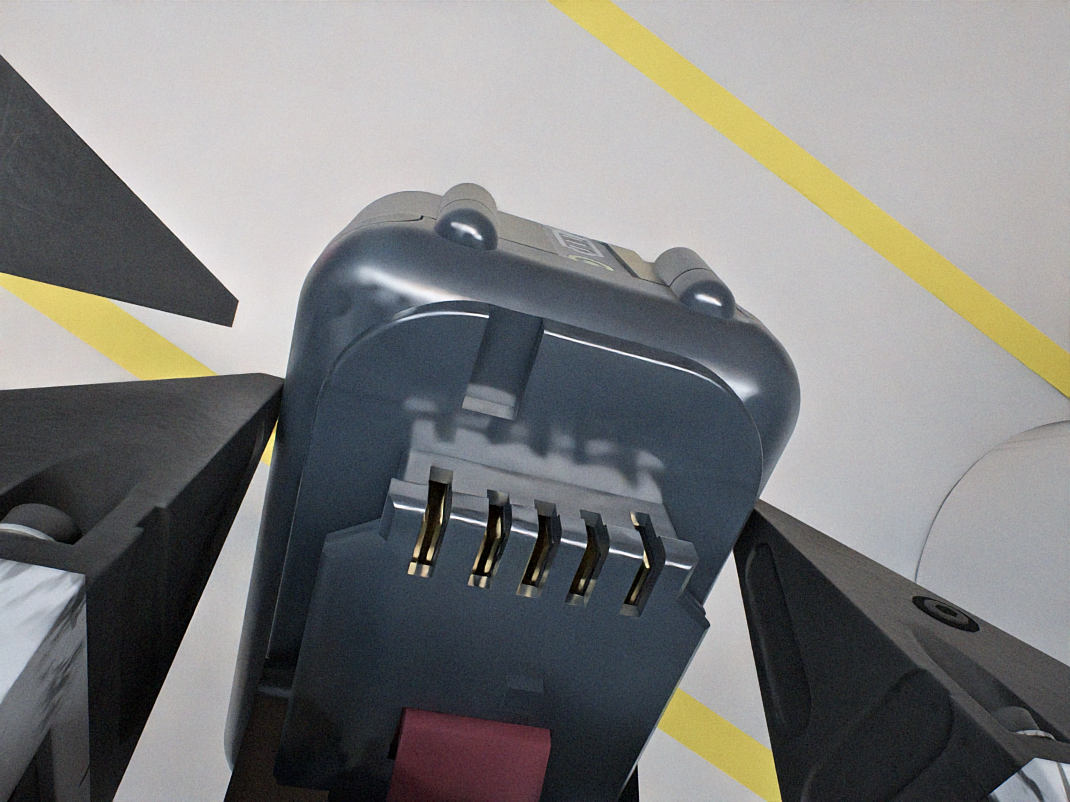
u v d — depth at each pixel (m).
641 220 0.382
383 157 0.364
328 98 0.362
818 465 0.386
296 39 0.362
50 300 0.336
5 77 0.080
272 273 0.352
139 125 0.348
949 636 0.089
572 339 0.093
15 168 0.082
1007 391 0.406
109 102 0.347
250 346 0.348
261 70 0.358
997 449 0.394
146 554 0.064
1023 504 0.335
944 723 0.074
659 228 0.383
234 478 0.095
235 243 0.350
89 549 0.054
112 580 0.054
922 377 0.399
